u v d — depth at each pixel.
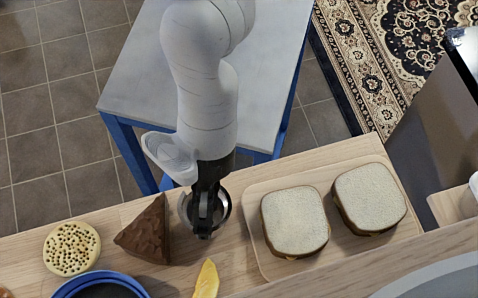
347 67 1.967
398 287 0.195
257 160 0.934
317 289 0.249
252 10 0.484
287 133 1.850
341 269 0.253
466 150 0.986
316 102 1.909
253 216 0.788
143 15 1.007
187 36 0.443
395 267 0.254
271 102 0.923
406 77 1.950
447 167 1.074
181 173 0.544
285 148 1.824
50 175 1.772
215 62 0.463
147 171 1.246
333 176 0.818
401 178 1.314
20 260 0.770
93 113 1.880
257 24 0.999
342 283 0.250
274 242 0.738
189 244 0.782
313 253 0.741
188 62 0.466
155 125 0.922
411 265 0.254
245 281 0.759
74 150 1.814
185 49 0.452
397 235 0.777
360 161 0.830
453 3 2.109
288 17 1.007
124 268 0.766
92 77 1.948
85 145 1.823
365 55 1.993
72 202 1.730
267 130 0.898
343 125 1.866
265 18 1.006
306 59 1.993
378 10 2.090
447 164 1.070
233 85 0.529
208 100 0.515
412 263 0.255
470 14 2.084
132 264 0.768
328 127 1.862
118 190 1.749
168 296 0.749
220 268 0.767
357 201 0.766
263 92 0.932
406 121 1.200
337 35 2.034
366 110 1.885
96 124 1.860
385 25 2.057
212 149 0.571
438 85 1.020
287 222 0.751
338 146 0.857
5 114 1.875
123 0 2.114
